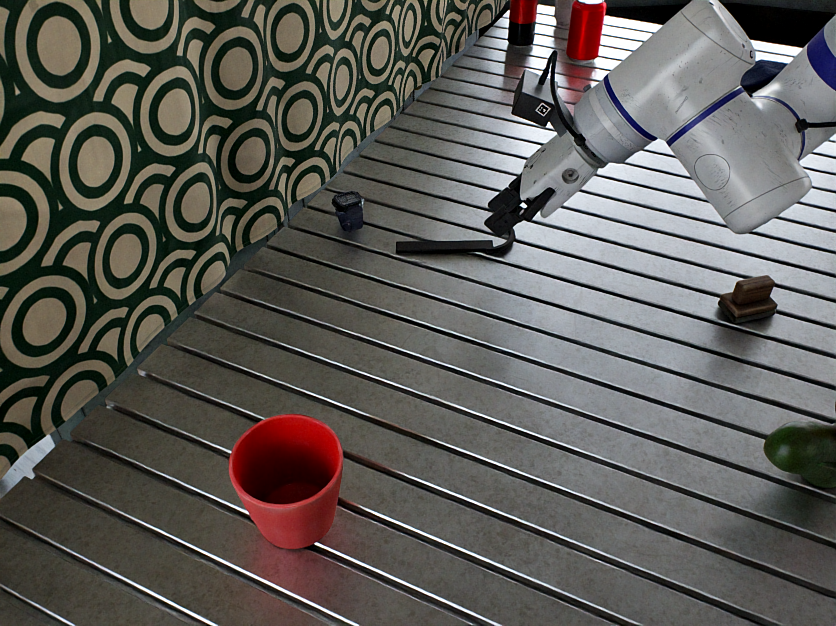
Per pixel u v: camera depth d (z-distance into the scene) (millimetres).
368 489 811
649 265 1087
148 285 945
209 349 967
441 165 1287
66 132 761
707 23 829
